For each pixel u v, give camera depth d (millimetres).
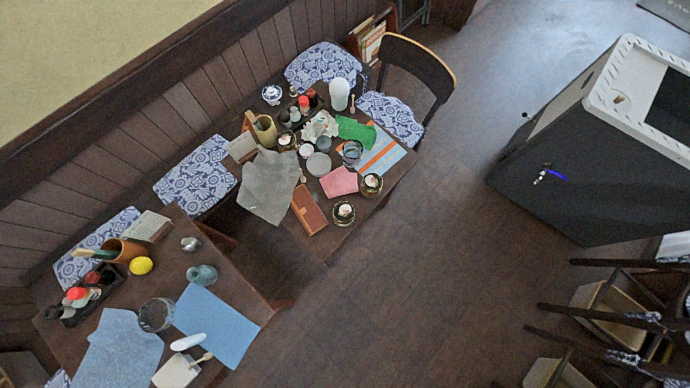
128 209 1291
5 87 771
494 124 2012
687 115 1217
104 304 926
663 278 1520
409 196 1816
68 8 763
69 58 839
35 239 1145
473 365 1498
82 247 1218
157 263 974
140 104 1087
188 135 1404
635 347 1391
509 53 2242
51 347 880
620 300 1507
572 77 2172
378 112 1456
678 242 1514
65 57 830
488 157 1921
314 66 1574
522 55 2237
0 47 713
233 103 1492
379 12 1964
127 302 930
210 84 1299
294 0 1312
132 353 875
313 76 1550
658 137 998
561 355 1519
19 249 1119
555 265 1683
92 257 819
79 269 1187
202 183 1328
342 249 1695
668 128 1227
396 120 1441
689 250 1424
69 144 984
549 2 2453
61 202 1126
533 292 1629
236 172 1094
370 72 1610
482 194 1829
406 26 2101
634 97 1075
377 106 1468
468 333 1551
